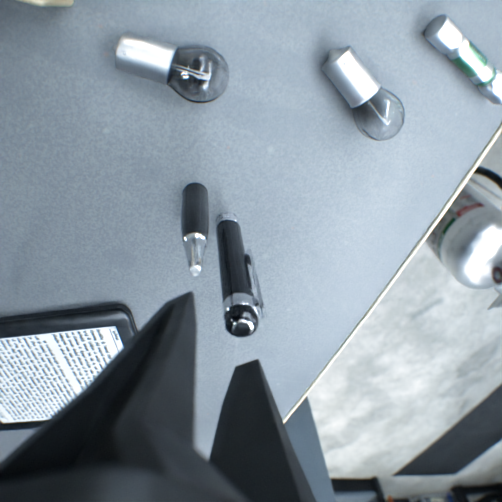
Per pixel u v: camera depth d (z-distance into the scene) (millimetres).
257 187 189
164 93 152
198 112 160
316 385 1588
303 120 170
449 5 141
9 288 201
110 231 191
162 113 158
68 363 238
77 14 125
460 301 1394
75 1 121
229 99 159
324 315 256
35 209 175
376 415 1840
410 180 199
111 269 206
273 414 130
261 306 142
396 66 158
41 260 194
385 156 188
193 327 106
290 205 199
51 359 233
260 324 252
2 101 139
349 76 145
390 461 2256
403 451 2192
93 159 165
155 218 191
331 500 705
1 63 129
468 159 194
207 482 54
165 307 117
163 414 71
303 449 779
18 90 138
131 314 225
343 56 140
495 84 155
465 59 147
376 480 2352
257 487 119
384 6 140
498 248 708
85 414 89
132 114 156
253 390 138
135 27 132
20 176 163
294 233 210
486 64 149
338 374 1562
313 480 728
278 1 134
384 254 230
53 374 242
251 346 264
